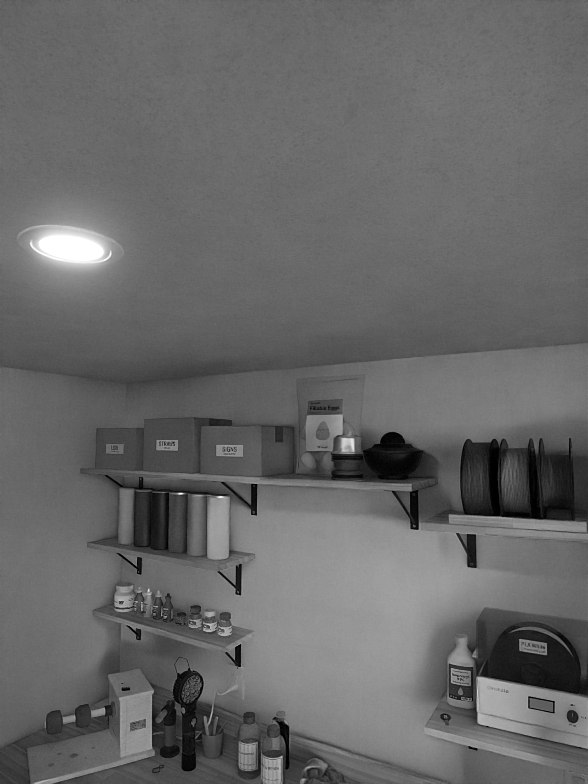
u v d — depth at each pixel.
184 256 0.671
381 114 0.375
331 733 1.490
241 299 0.876
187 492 1.722
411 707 1.375
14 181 0.467
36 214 0.539
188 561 1.583
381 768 1.362
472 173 0.458
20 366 1.641
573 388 1.244
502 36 0.295
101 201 0.513
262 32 0.296
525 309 0.931
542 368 1.286
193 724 1.456
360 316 0.993
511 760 1.228
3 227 0.570
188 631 1.650
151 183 0.478
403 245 0.633
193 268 0.718
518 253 0.654
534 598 1.244
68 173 0.456
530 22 0.283
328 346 1.304
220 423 1.710
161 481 1.947
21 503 1.676
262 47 0.308
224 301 0.888
